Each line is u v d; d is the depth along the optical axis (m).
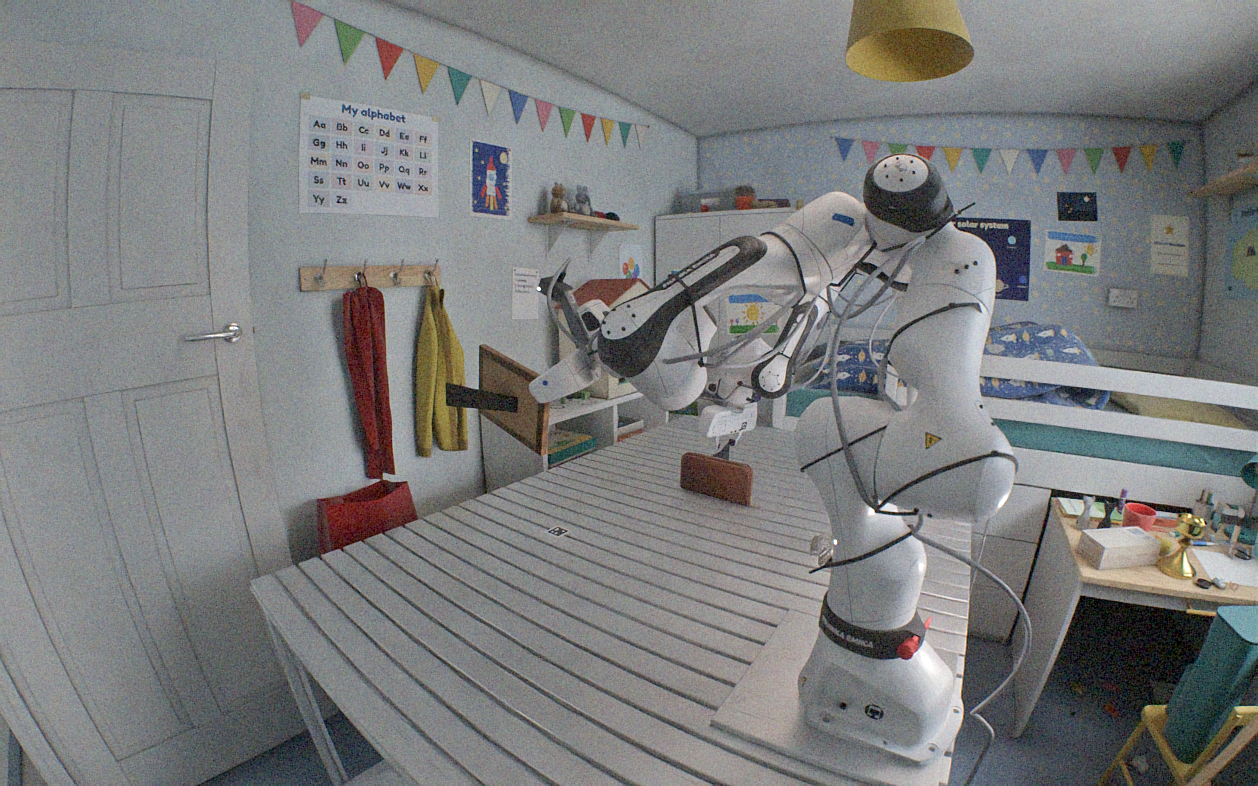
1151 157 1.597
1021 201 2.051
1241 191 1.165
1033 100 1.767
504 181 1.853
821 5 1.371
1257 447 0.964
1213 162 1.352
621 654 0.689
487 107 1.719
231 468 1.096
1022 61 1.451
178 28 0.838
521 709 0.574
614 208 2.436
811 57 1.781
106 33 0.697
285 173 1.186
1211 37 0.837
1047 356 1.485
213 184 0.961
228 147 0.971
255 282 1.173
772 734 0.513
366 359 1.413
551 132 2.016
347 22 1.217
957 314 0.487
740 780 0.461
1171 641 1.328
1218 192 1.271
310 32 1.131
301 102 1.172
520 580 0.885
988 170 2.116
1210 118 1.307
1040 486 1.464
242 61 1.004
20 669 0.611
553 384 0.742
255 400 1.133
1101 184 1.788
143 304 0.872
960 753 1.152
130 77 0.731
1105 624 1.555
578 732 0.539
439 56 1.512
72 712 0.697
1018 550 1.529
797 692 0.579
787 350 1.188
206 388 1.026
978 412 0.437
